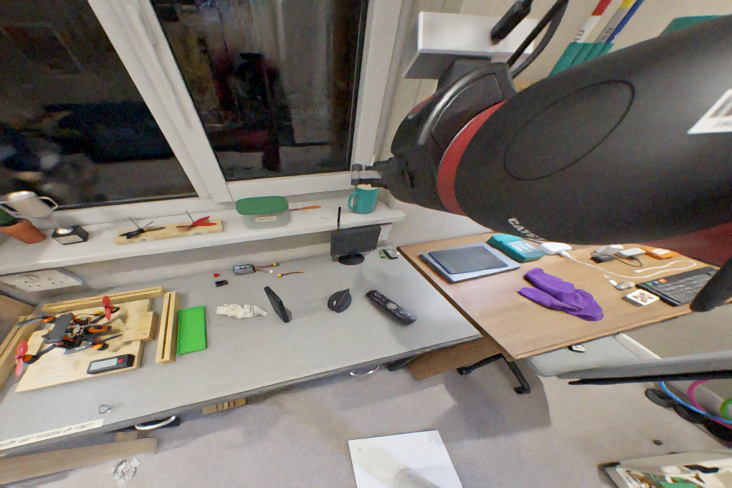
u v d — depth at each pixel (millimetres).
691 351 1149
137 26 369
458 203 145
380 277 797
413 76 168
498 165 109
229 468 987
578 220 94
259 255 802
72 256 586
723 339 1051
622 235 95
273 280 785
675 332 1177
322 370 562
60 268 642
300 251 836
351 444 1038
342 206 782
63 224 676
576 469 986
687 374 545
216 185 667
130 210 687
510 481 958
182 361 577
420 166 165
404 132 158
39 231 626
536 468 988
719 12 483
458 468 988
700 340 1112
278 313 634
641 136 71
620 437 1069
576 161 84
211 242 648
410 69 161
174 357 578
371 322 663
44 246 616
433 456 1008
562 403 1173
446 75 165
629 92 72
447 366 936
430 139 141
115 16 388
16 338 591
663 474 799
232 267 823
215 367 566
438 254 873
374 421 1114
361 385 1235
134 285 767
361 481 948
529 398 1190
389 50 498
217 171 633
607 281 811
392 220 752
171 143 565
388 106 609
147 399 514
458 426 1100
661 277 826
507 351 619
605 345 917
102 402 509
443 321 665
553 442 1055
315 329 645
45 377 529
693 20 411
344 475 971
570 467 991
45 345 588
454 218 886
